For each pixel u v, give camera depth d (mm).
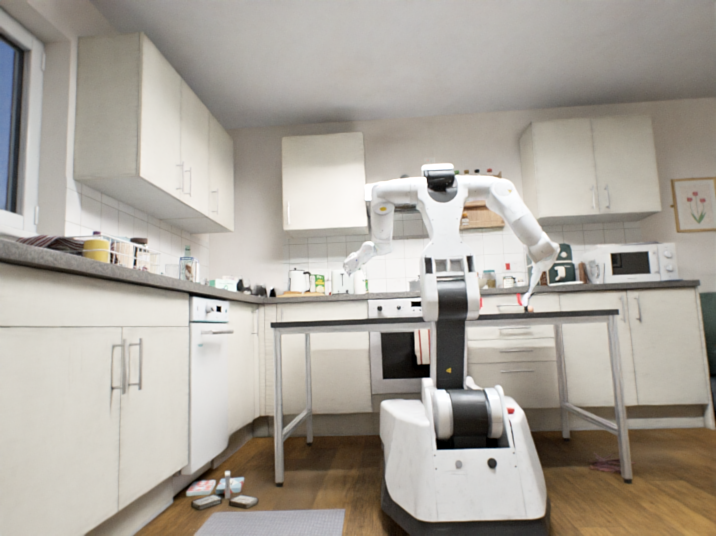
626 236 3500
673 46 2887
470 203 3608
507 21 2585
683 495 1781
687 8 2535
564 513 1655
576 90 3395
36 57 2070
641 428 2866
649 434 2721
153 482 1634
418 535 1359
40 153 2098
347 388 2946
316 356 2981
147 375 1627
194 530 1624
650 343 2860
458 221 1782
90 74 2172
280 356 2113
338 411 2933
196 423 1984
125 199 2452
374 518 1671
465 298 1681
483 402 1467
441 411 1456
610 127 3277
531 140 3334
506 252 3544
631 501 1741
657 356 2848
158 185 2261
